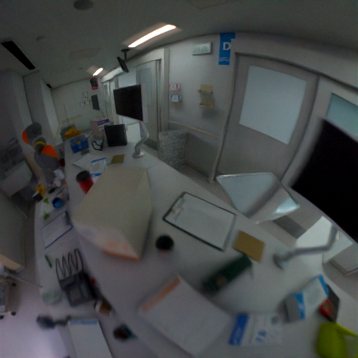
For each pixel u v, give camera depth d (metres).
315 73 0.444
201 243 0.499
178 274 0.401
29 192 1.658
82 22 0.392
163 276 0.394
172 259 0.446
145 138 0.870
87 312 0.356
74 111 4.270
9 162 1.085
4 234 0.666
